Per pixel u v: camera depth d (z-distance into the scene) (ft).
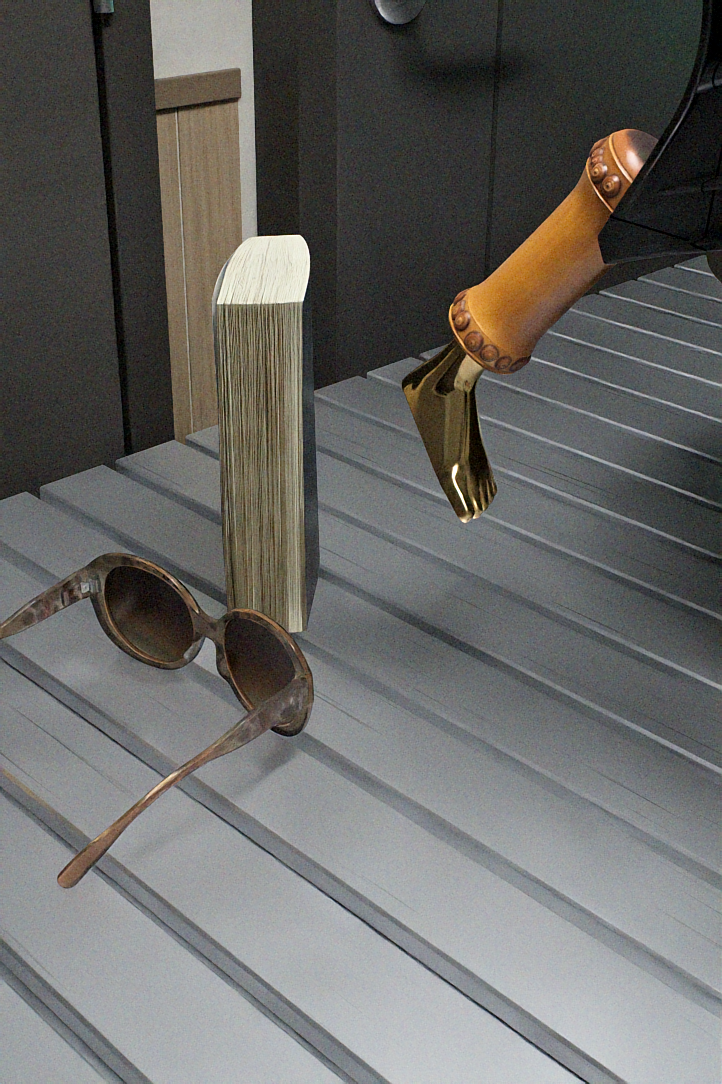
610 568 2.571
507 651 2.316
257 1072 1.549
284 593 2.325
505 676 2.250
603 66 4.250
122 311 3.318
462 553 2.615
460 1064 1.561
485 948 1.719
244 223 3.707
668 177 1.741
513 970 1.687
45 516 2.733
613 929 1.754
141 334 3.376
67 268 3.183
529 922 1.759
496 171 4.079
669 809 1.958
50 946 1.715
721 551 2.631
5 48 2.895
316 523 2.472
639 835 1.933
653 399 3.303
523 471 2.935
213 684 2.250
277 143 3.571
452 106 3.860
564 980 1.673
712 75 1.621
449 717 2.151
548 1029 1.610
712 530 2.706
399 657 2.297
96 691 2.203
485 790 1.992
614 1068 1.558
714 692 2.241
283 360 2.137
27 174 3.030
